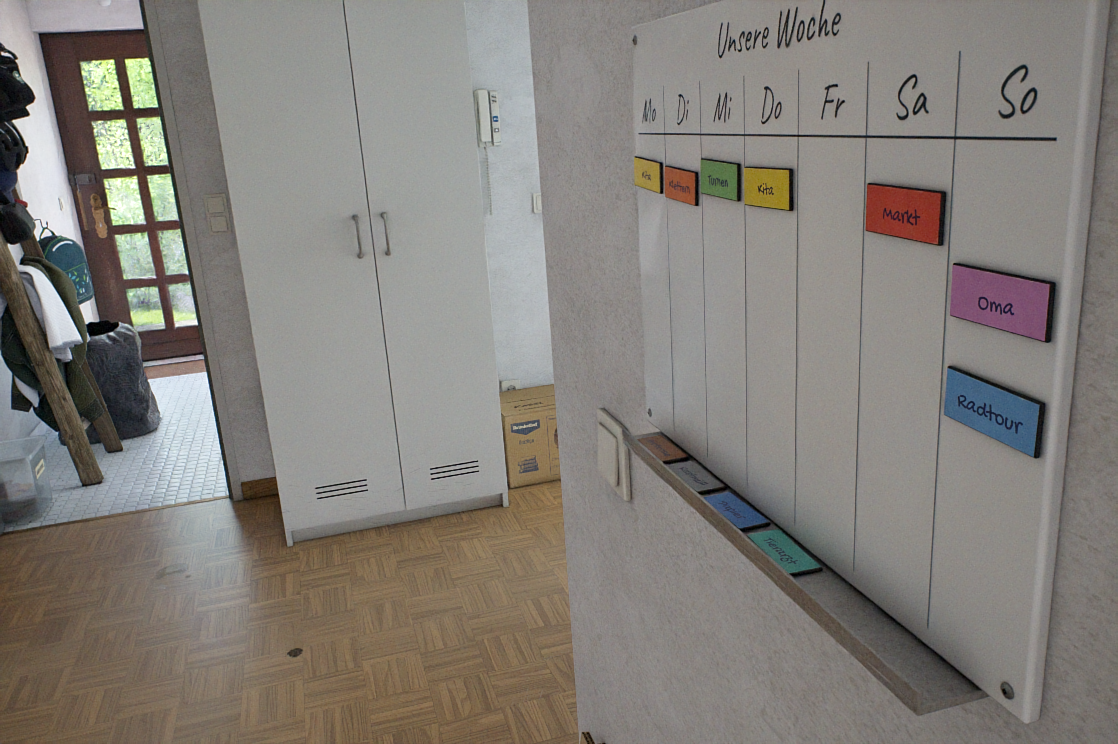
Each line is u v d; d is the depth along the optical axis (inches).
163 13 124.64
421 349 124.72
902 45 16.86
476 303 125.28
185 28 125.86
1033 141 14.22
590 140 36.20
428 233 120.98
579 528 46.57
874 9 17.50
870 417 19.55
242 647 103.16
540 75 41.78
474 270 124.03
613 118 33.32
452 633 103.09
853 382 19.99
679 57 26.24
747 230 23.73
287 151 113.41
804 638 24.69
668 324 29.94
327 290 119.11
